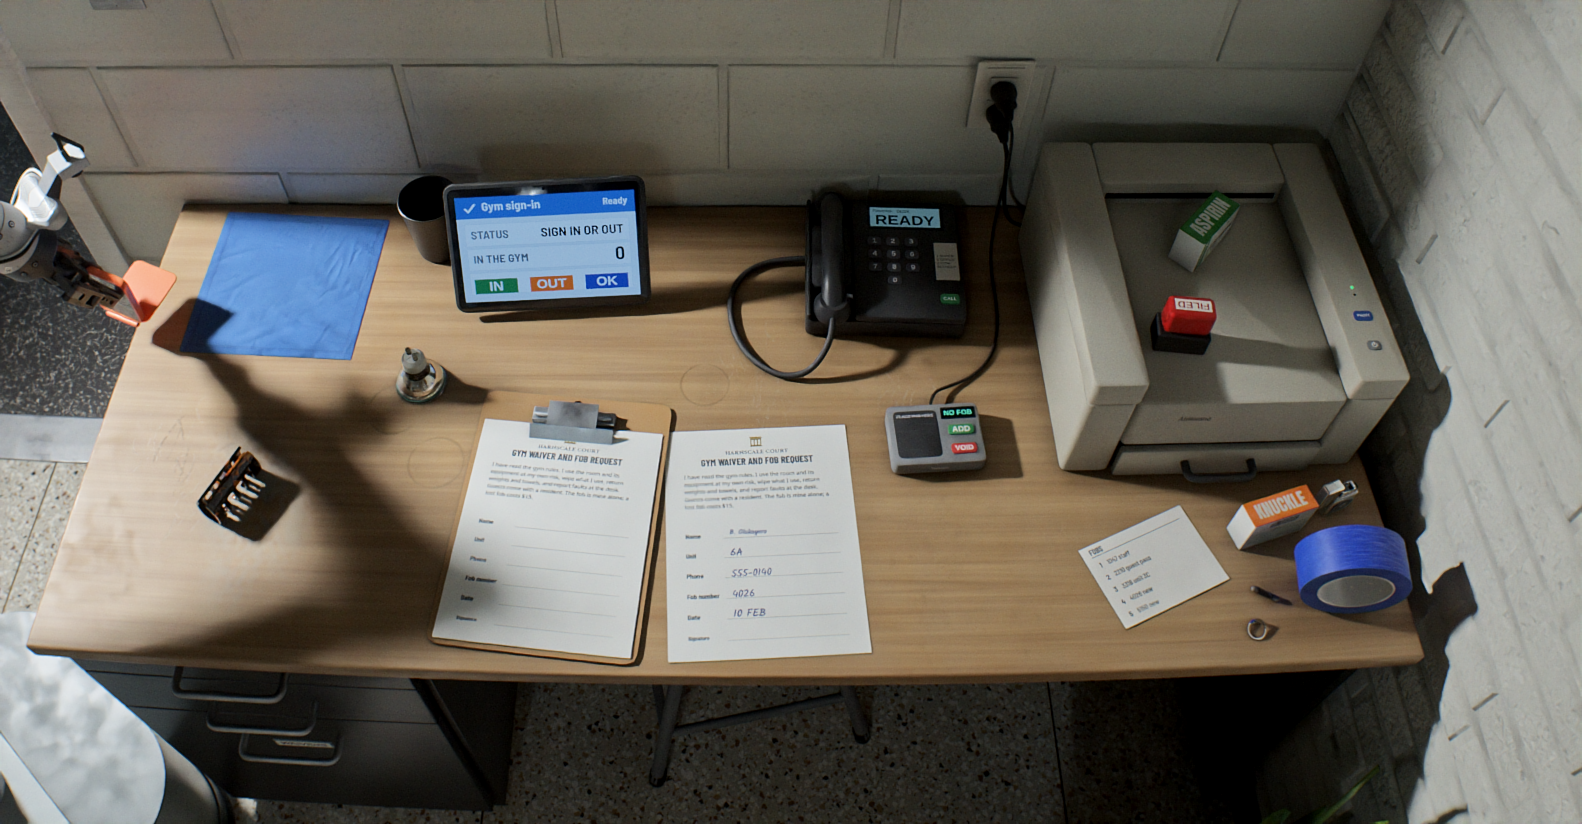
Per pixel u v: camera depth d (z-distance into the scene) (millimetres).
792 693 1968
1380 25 1452
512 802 1848
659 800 1852
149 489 1404
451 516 1386
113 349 2424
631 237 1538
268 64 1521
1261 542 1350
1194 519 1375
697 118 1581
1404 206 1393
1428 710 1294
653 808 1843
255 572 1336
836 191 1684
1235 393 1318
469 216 1518
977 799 1847
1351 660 1257
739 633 1293
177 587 1321
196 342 1546
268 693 1414
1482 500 1222
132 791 1572
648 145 1619
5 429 2288
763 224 1679
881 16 1453
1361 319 1331
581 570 1336
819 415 1477
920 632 1292
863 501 1399
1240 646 1271
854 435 1458
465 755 1626
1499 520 1189
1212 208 1427
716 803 1848
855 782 1869
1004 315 1574
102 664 1366
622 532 1367
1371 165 1485
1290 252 1450
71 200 1694
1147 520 1375
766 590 1326
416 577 1335
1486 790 1168
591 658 1271
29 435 2280
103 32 1476
